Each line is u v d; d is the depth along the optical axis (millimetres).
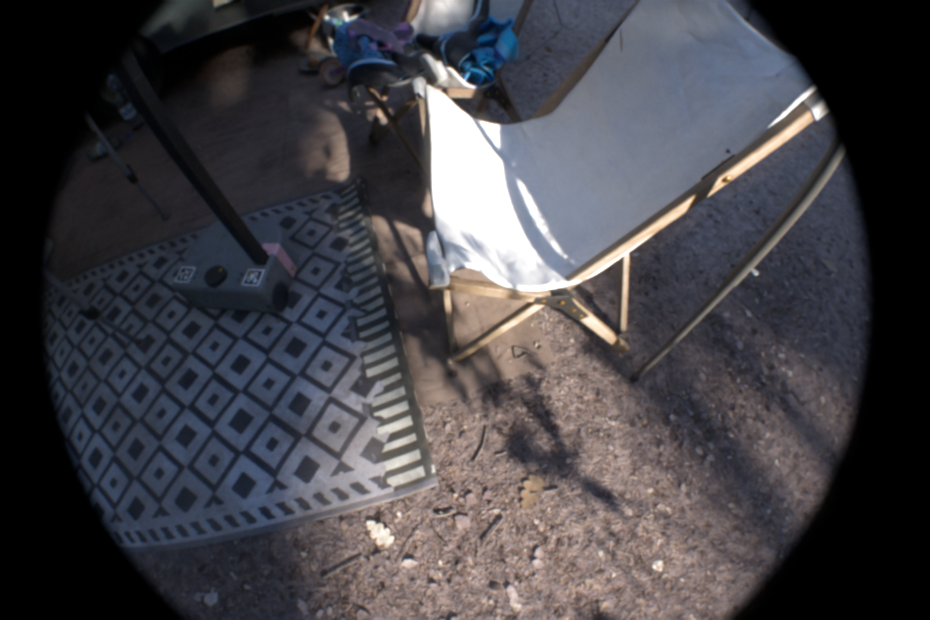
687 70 681
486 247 813
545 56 1986
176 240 1397
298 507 889
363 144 1636
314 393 1039
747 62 570
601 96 856
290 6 1871
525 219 899
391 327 1110
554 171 932
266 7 1830
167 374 1094
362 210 1372
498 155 992
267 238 1147
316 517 874
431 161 907
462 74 1174
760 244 497
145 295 1266
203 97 2039
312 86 1962
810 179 389
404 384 1018
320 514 878
